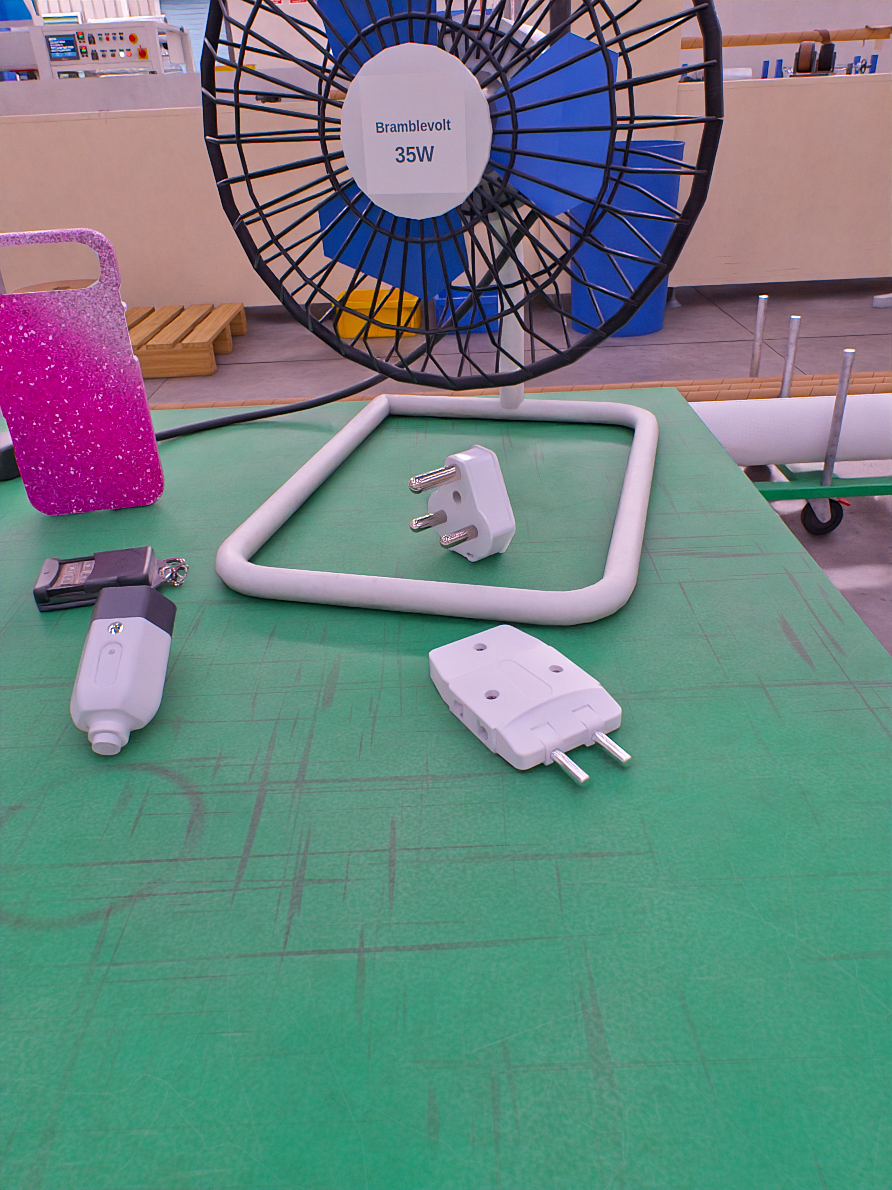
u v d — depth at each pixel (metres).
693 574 0.441
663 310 4.105
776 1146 0.204
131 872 0.285
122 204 4.259
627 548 0.435
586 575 0.445
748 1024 0.230
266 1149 0.208
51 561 0.455
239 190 4.235
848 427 2.083
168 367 3.756
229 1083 0.222
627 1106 0.213
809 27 7.046
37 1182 0.204
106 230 4.315
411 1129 0.211
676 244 0.423
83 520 0.531
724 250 4.396
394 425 0.658
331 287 4.459
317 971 0.250
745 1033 0.228
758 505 0.509
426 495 0.541
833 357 3.618
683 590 0.428
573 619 0.397
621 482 0.546
